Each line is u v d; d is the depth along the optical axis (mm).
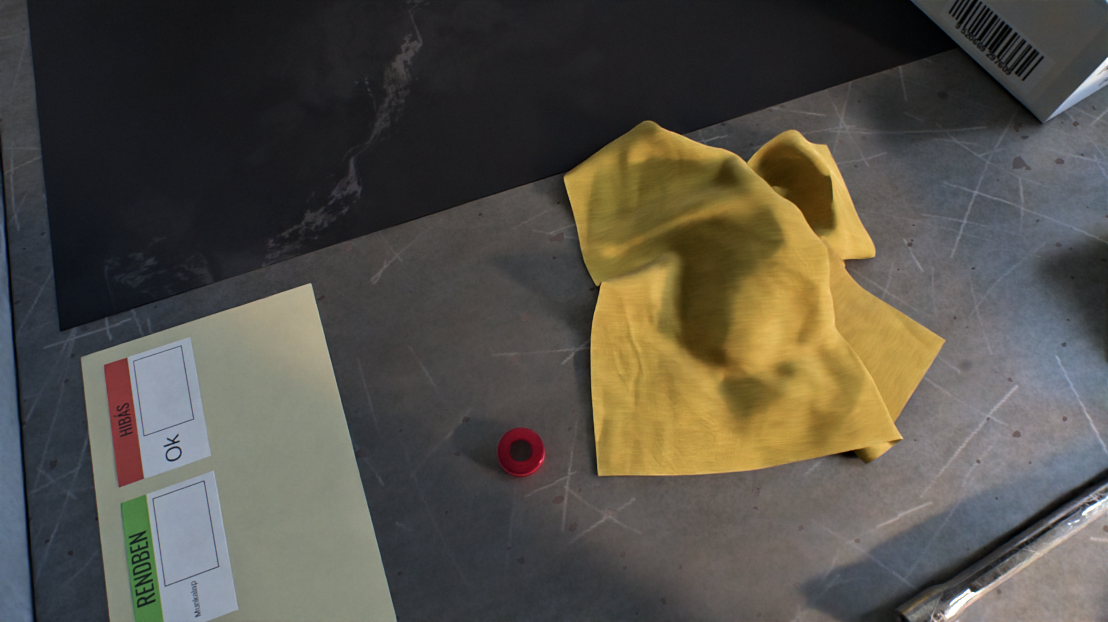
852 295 350
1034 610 295
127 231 365
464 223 368
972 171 379
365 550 305
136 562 303
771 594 298
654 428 324
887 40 413
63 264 358
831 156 381
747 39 414
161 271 356
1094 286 353
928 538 307
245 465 319
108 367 337
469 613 296
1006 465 319
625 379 333
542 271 357
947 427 325
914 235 364
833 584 299
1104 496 302
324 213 369
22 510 314
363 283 355
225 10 424
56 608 297
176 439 323
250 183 376
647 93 399
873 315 346
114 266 358
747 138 388
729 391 330
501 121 392
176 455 320
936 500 313
